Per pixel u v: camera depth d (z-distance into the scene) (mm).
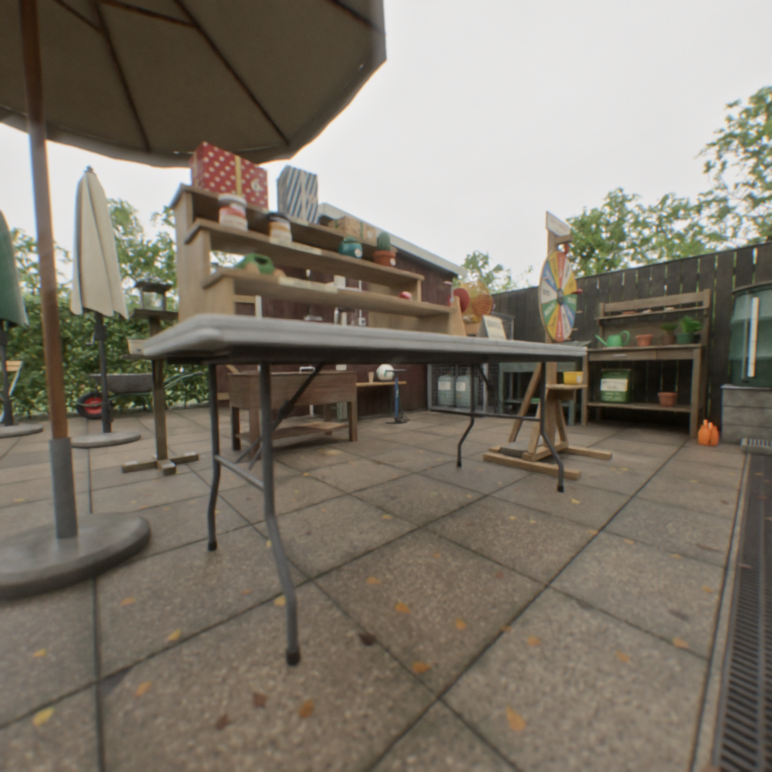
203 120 1986
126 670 732
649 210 16637
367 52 1526
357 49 1522
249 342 601
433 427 3630
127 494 1765
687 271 3369
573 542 1233
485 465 2209
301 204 1194
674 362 3481
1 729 608
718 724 603
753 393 2625
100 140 2041
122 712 637
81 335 4803
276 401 2462
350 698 660
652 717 617
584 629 825
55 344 1131
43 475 2105
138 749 574
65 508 1159
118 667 734
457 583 1007
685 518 1412
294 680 700
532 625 841
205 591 984
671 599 926
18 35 1542
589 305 4036
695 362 2916
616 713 625
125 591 988
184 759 559
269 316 3914
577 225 19279
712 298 3245
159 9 1521
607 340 3672
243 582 1024
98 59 1696
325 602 933
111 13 1538
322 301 999
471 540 1256
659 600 923
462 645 782
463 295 1782
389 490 1779
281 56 1614
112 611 906
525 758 555
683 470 2052
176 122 2003
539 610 892
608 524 1368
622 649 766
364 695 666
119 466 2284
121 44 1650
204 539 1293
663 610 885
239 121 2000
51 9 1489
